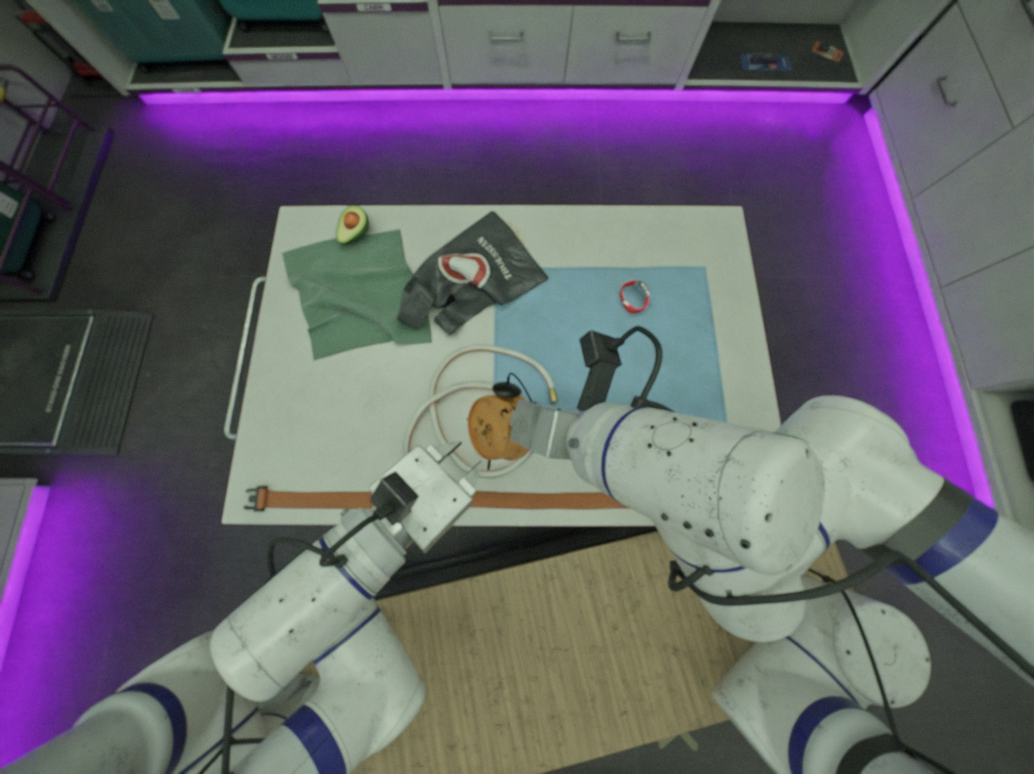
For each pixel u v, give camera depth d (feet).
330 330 3.007
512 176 5.587
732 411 2.841
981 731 3.829
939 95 4.612
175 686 1.894
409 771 2.555
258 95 5.868
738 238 3.219
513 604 2.818
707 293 3.085
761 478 0.744
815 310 5.039
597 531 4.346
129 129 5.844
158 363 4.865
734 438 0.847
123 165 5.668
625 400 2.861
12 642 4.051
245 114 5.905
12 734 3.832
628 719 2.631
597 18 4.681
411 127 5.825
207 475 4.508
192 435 4.629
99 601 4.159
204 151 5.725
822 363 4.851
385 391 2.885
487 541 4.321
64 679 3.964
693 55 5.095
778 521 0.751
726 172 5.605
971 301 4.311
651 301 3.067
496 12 4.622
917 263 5.112
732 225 3.251
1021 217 3.852
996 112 4.042
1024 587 0.860
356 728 1.404
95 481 4.490
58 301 5.094
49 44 5.485
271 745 1.289
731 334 2.997
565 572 2.873
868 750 1.562
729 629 1.186
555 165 5.637
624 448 1.045
